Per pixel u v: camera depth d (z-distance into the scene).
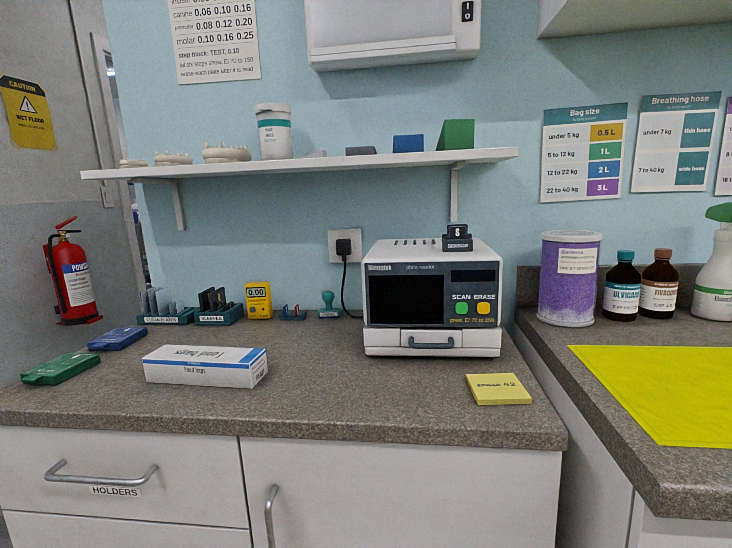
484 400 0.541
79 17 2.024
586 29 0.765
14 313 1.678
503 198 0.890
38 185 1.793
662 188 0.839
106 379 0.671
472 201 0.901
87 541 0.643
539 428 0.487
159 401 0.591
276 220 0.972
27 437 0.608
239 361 0.614
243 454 0.562
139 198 1.006
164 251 1.031
